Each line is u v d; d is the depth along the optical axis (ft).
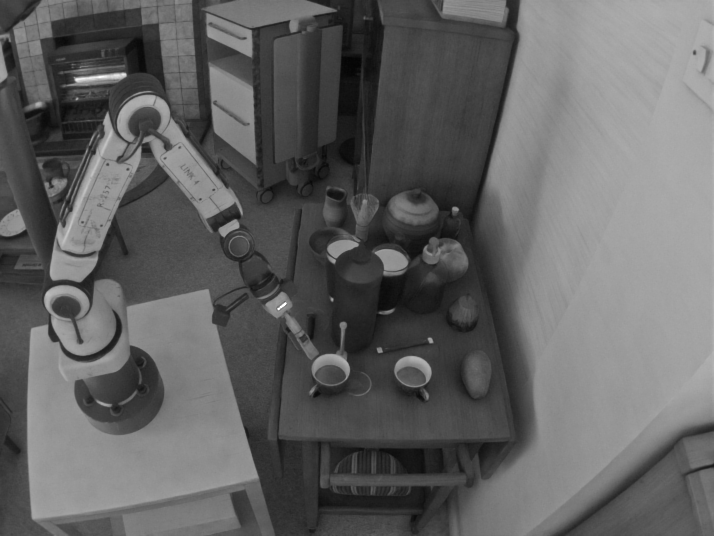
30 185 1.908
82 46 7.693
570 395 2.445
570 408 2.426
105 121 1.661
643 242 1.855
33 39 7.609
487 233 4.132
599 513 2.312
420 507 3.791
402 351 3.065
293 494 4.557
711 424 1.792
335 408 2.750
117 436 2.544
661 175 1.712
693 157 1.490
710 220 1.406
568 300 2.572
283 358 3.041
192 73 8.555
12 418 4.656
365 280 2.607
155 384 2.661
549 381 2.733
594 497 2.307
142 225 7.176
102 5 7.367
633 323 1.906
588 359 2.290
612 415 1.994
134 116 1.566
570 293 2.552
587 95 2.329
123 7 7.460
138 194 7.669
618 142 2.047
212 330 3.159
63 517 2.154
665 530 1.697
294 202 7.777
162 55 8.239
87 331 2.106
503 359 3.565
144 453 2.496
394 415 2.743
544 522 2.562
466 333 3.198
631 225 1.954
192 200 2.072
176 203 7.595
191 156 1.899
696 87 1.391
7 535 3.663
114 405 2.482
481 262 4.274
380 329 3.177
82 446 2.458
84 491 2.266
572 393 2.425
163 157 1.824
